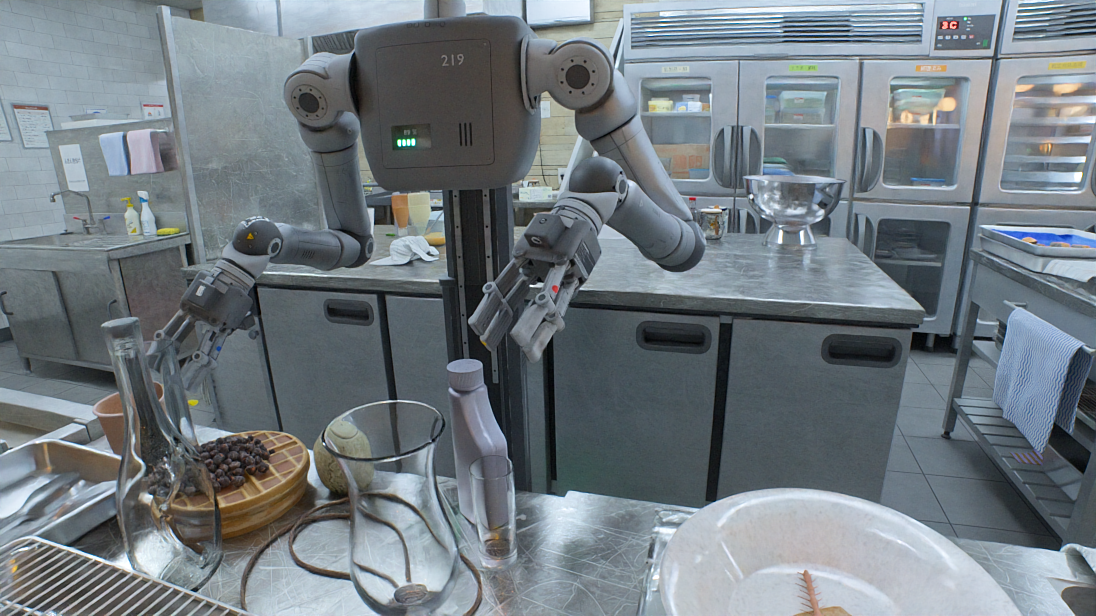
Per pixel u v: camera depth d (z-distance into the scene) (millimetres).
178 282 2901
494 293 616
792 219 1938
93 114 3086
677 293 1446
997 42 2555
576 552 523
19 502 584
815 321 1369
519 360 1192
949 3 2530
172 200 2912
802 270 1672
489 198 1087
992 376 2744
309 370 1905
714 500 1644
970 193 2733
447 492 638
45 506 577
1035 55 2501
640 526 558
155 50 4558
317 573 506
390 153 889
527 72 831
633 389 1563
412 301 1697
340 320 1797
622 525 560
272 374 1969
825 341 1369
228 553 527
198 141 2017
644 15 3741
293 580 495
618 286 1527
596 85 833
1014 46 2498
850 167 2885
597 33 3871
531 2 3821
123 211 3062
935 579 409
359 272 1779
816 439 1447
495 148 871
